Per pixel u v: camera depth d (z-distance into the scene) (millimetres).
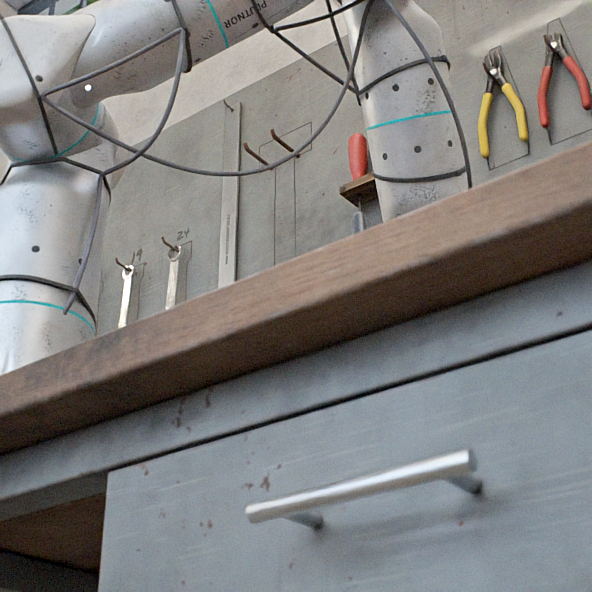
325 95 1845
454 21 1717
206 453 719
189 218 1948
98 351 758
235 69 2091
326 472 649
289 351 704
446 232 600
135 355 730
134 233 2036
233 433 720
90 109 1095
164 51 1064
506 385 594
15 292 982
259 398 712
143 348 727
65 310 991
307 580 627
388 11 1146
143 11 1051
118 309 1974
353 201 1676
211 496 701
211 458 715
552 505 549
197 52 1083
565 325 588
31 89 1016
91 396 768
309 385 688
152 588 702
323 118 1824
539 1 1619
